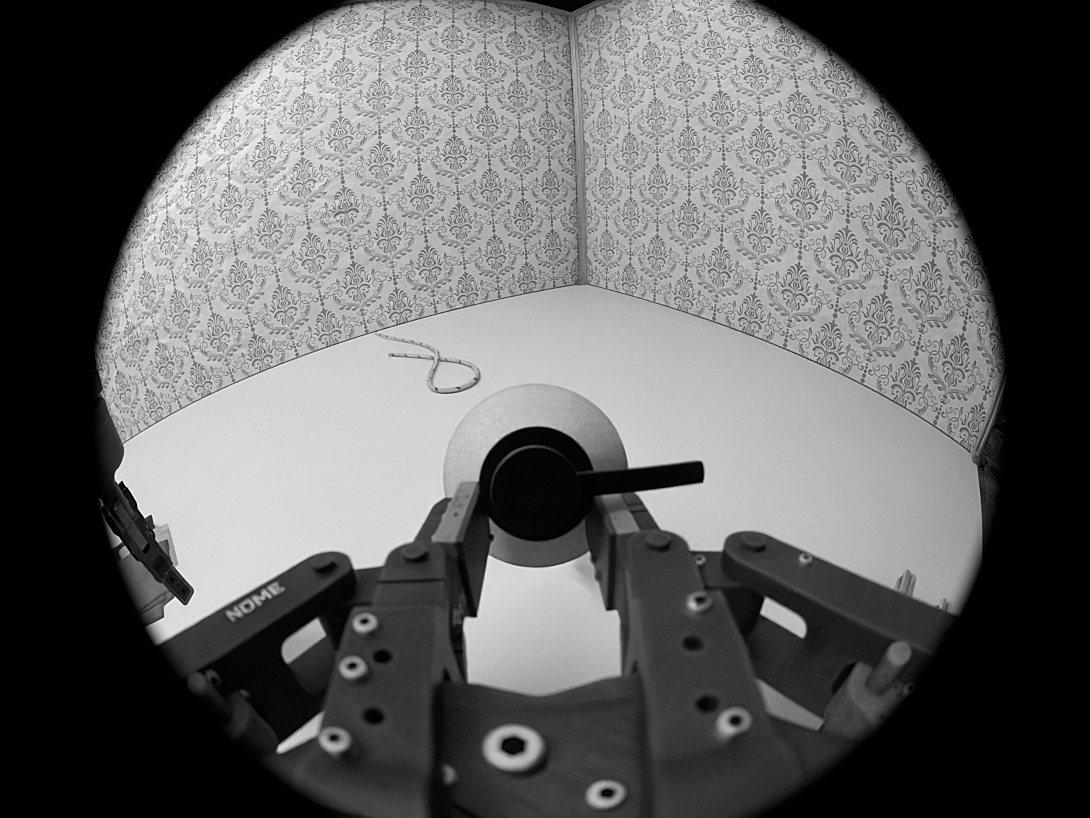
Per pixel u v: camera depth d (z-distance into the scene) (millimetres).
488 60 654
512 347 717
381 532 323
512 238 996
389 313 888
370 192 707
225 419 529
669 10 430
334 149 592
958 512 229
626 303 981
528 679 204
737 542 59
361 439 462
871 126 279
